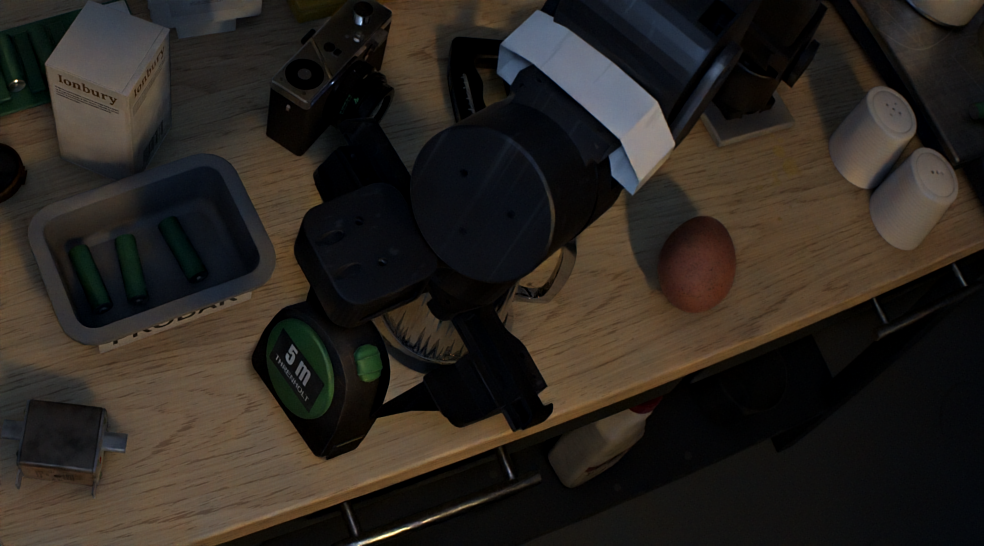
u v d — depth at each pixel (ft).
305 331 1.973
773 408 4.981
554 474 4.876
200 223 2.754
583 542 5.389
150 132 2.725
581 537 5.399
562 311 2.677
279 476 2.528
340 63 2.671
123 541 2.474
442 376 1.772
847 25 3.059
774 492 5.464
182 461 2.543
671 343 2.644
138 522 2.490
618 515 5.438
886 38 2.858
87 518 2.494
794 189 2.818
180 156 2.841
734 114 2.844
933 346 5.777
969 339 5.794
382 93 2.693
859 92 2.957
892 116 2.625
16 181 2.766
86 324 2.646
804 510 5.421
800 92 2.947
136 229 2.747
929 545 5.317
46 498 2.511
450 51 2.929
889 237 2.741
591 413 3.026
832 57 3.004
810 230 2.770
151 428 2.572
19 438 2.508
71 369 2.627
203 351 2.642
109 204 2.668
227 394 2.602
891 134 2.614
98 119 2.594
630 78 1.401
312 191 2.802
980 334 5.807
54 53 2.503
